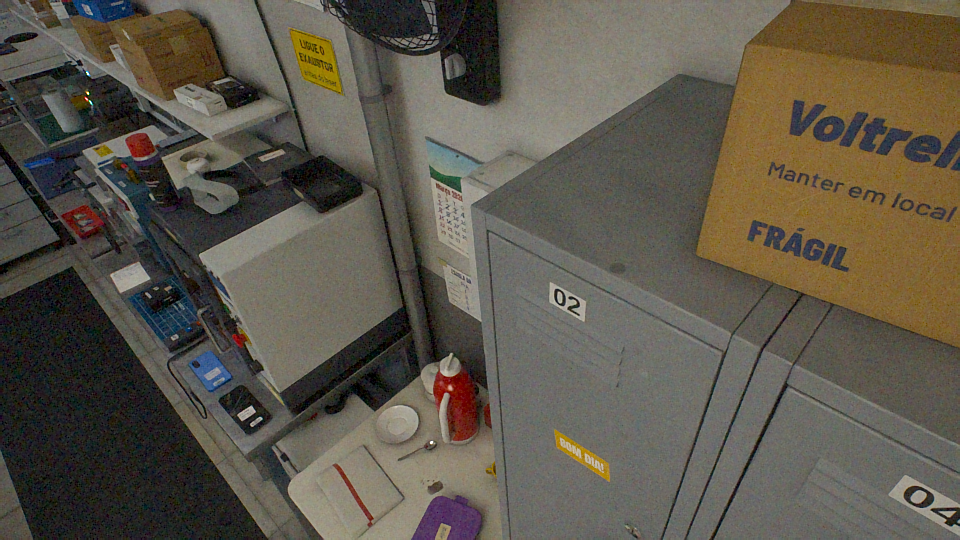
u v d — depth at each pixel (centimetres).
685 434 47.0
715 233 41.9
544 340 54.8
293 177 144.2
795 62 32.3
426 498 139.3
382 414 158.0
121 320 306.1
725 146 37.7
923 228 32.9
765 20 62.8
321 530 134.9
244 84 170.6
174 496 222.4
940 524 33.8
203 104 160.3
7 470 237.5
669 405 46.5
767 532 46.0
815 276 38.8
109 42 205.6
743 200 39.0
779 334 37.5
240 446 144.2
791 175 36.0
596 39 79.5
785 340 37.1
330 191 139.2
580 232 47.8
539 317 53.1
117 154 222.6
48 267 349.1
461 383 136.8
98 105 271.0
